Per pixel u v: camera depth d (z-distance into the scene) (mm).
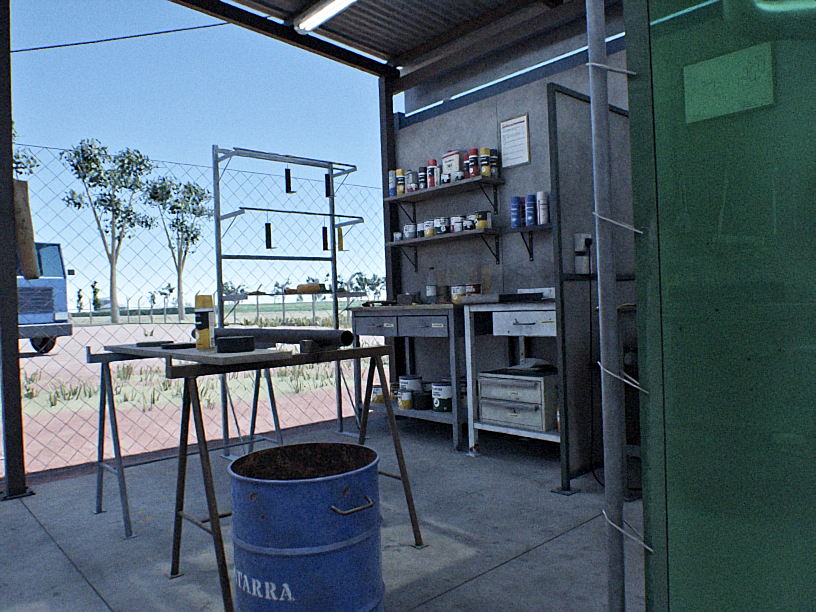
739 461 758
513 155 3979
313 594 1394
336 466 1758
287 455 1747
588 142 3045
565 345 2847
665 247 812
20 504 2916
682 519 801
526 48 4126
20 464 3064
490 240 4155
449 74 4670
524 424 3338
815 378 685
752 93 732
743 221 748
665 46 3209
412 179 4554
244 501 1433
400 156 4817
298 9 4129
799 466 703
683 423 799
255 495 1411
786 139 701
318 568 1397
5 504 2921
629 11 837
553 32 3961
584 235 2915
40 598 1931
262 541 1405
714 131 767
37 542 2417
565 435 2830
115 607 1862
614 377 868
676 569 808
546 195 3645
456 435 3665
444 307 3659
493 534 2357
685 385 797
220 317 3749
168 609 1842
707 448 781
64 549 2338
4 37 3053
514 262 4008
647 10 818
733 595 762
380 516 1589
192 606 1858
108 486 3187
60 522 2648
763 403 736
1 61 3043
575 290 2932
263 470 1701
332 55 4464
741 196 749
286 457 1746
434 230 4336
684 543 799
